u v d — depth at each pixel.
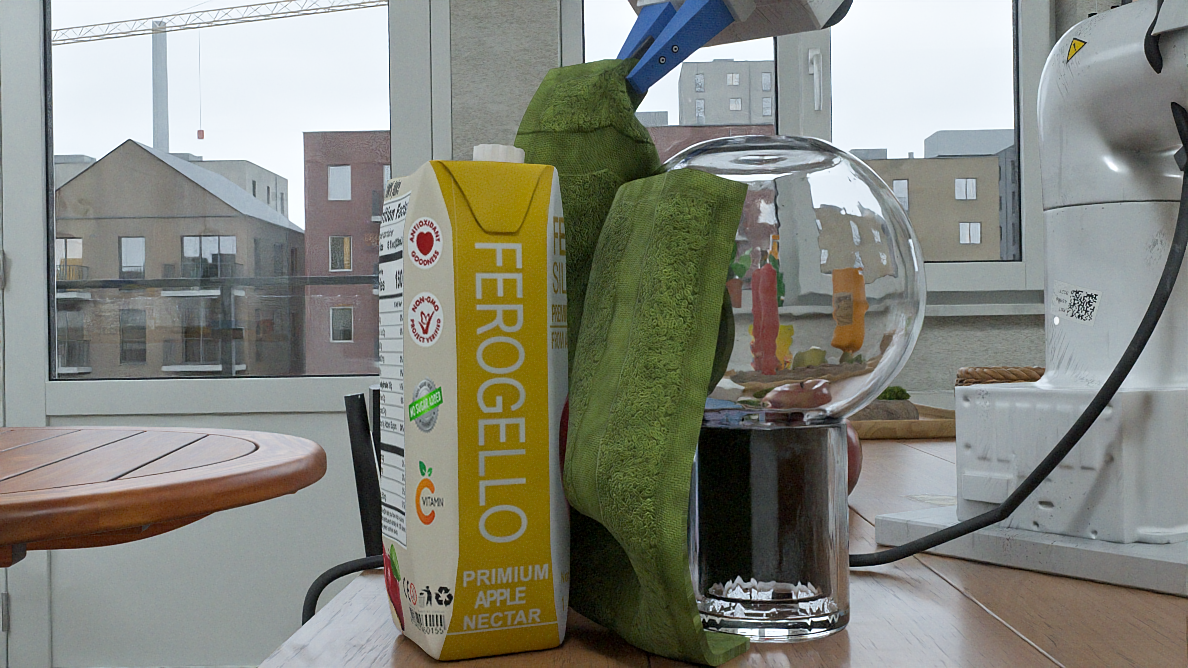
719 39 0.615
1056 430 0.661
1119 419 0.631
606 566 0.533
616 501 0.455
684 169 0.476
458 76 2.985
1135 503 0.635
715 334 0.466
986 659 0.480
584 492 0.472
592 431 0.473
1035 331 2.958
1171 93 0.639
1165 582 0.591
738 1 0.565
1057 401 0.660
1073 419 0.653
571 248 0.564
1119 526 0.631
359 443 1.510
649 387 0.458
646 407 0.456
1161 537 0.627
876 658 0.483
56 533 1.003
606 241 0.518
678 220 0.472
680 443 0.448
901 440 1.462
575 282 0.570
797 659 0.483
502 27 2.984
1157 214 0.677
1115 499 0.633
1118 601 0.579
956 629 0.529
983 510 0.700
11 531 0.976
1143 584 0.600
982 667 0.468
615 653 0.497
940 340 2.962
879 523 0.738
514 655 0.496
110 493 1.050
